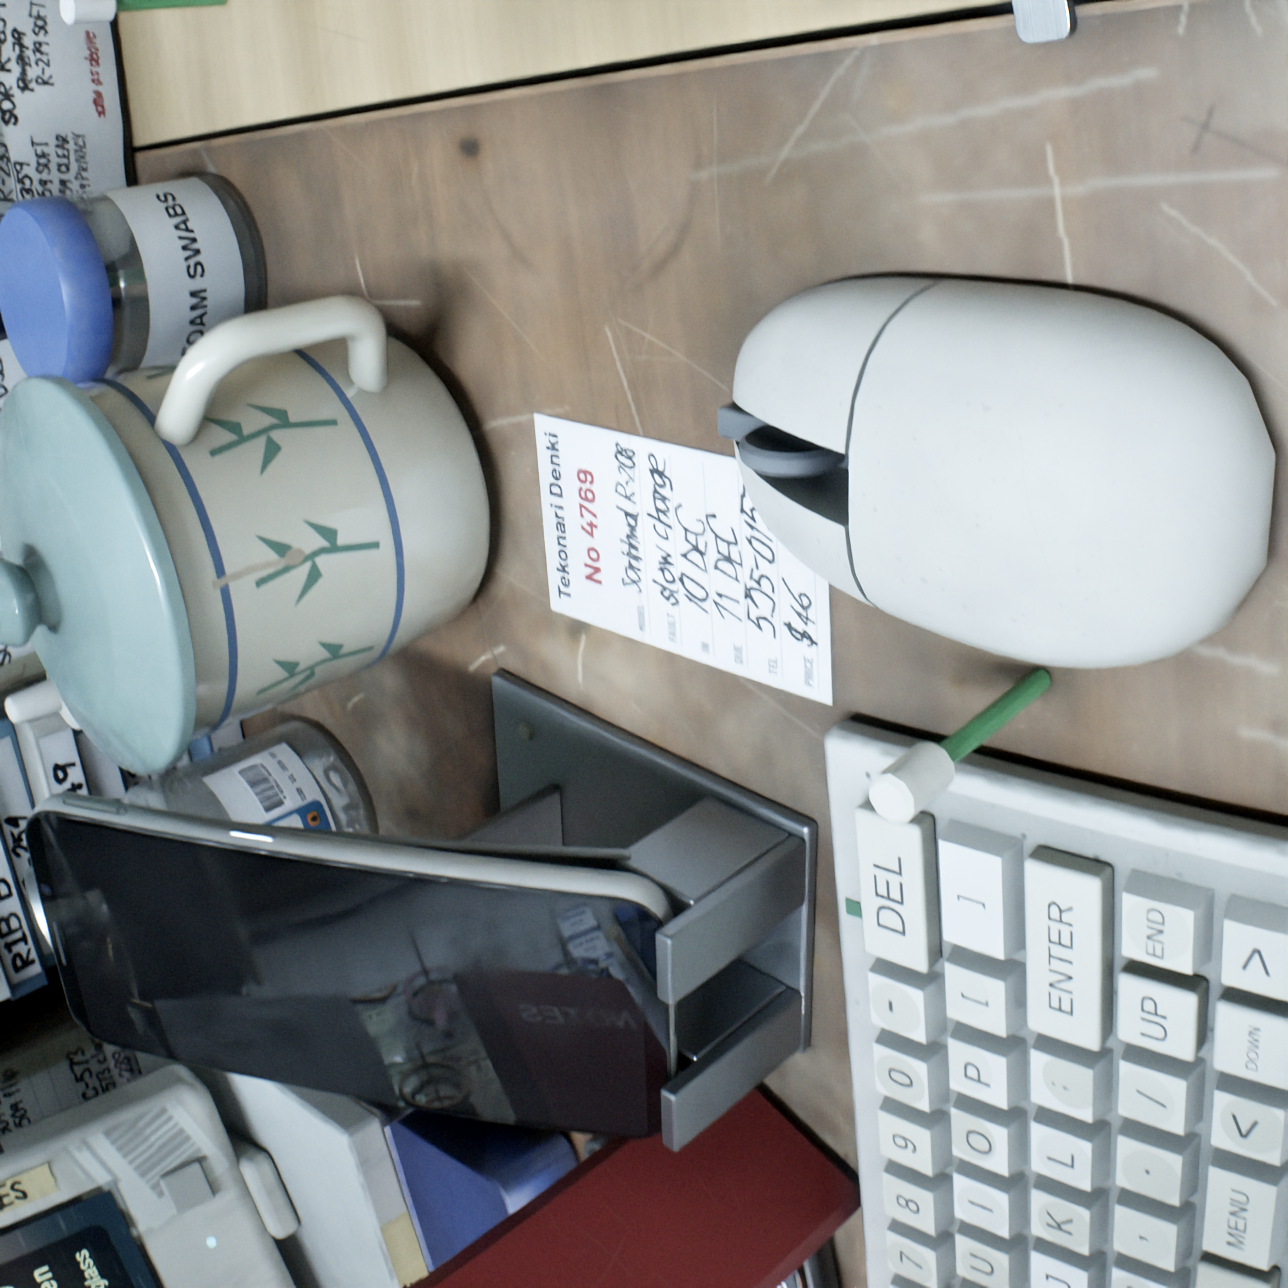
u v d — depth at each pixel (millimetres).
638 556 317
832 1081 307
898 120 255
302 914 276
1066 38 232
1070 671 250
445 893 271
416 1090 284
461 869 272
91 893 283
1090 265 236
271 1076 289
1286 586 221
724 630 303
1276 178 213
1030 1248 262
